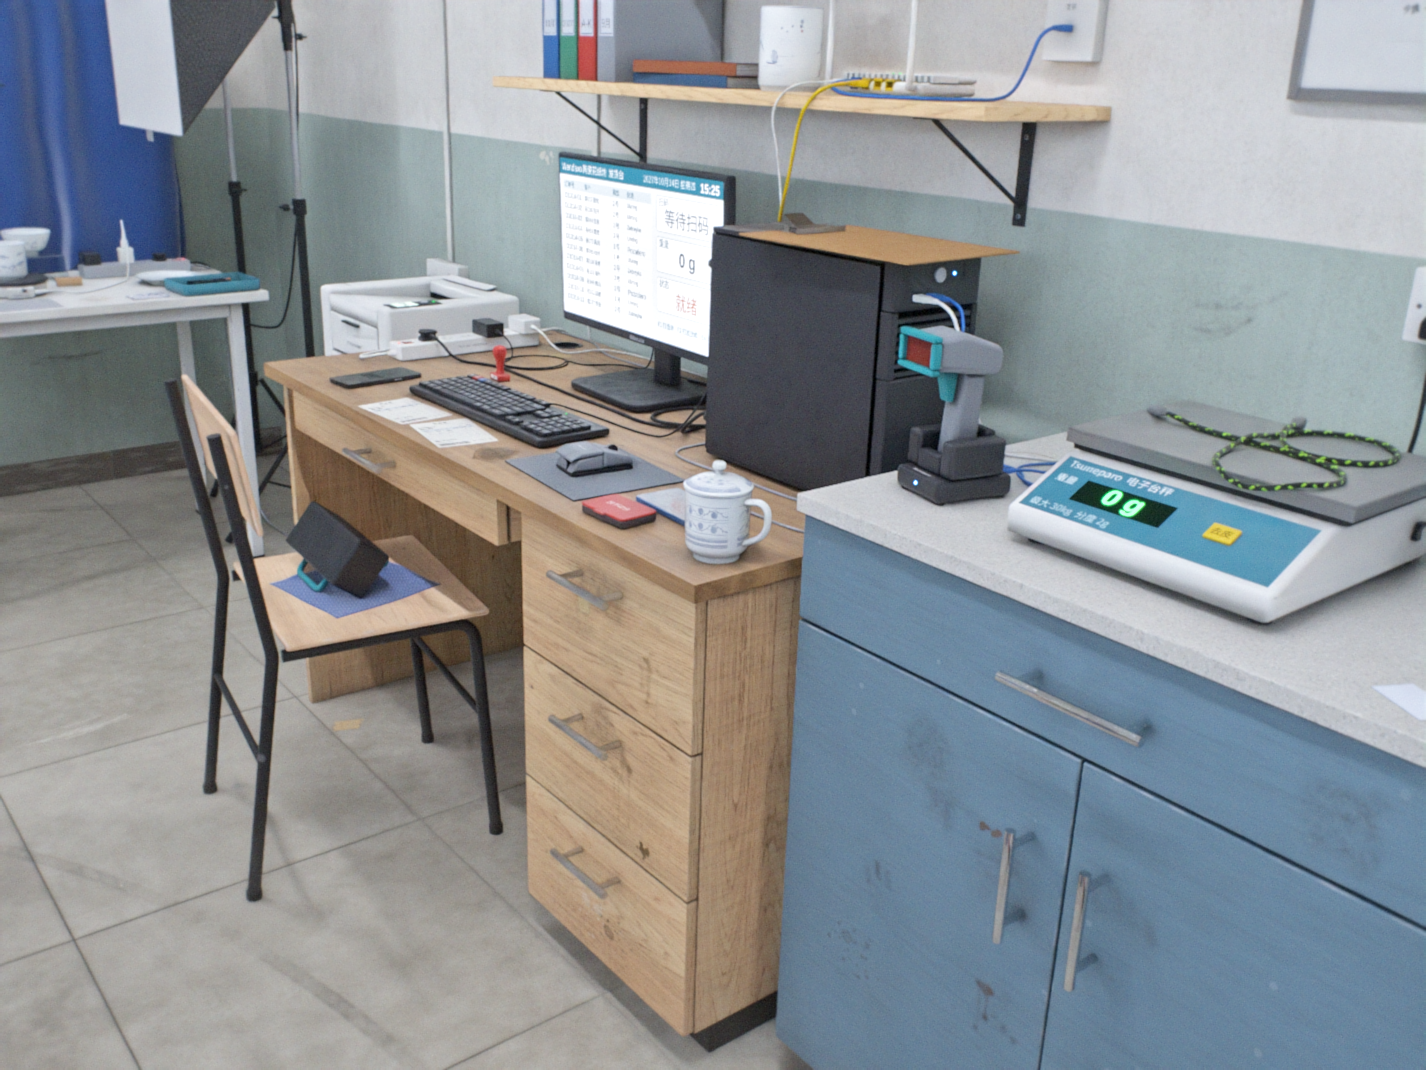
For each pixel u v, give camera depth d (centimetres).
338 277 402.9
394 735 272.3
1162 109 176.6
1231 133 169.6
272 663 207.1
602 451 195.5
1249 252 170.7
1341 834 110.3
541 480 192.8
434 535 291.3
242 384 347.0
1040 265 196.9
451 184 335.2
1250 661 115.3
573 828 196.2
